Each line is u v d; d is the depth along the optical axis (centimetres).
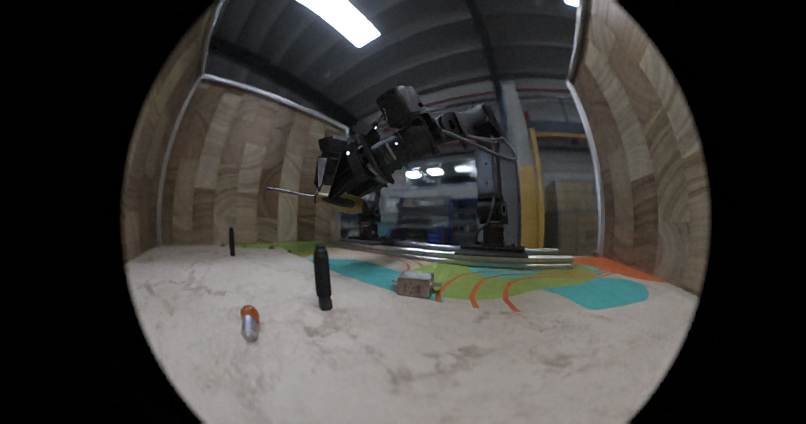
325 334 12.6
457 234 478.7
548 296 19.2
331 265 38.4
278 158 59.9
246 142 44.0
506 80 545.1
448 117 30.5
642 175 13.2
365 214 65.4
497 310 18.2
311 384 6.2
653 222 10.3
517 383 6.5
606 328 7.2
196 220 26.3
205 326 5.0
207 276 13.5
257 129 47.3
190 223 23.6
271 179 58.1
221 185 36.5
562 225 185.4
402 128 27.0
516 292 23.0
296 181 70.1
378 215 68.6
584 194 256.9
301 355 8.8
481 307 19.7
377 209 67.7
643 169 12.4
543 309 16.0
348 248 65.0
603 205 33.5
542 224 127.8
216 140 30.4
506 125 191.8
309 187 77.0
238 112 36.1
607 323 7.8
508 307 18.6
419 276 25.1
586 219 165.0
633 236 17.9
